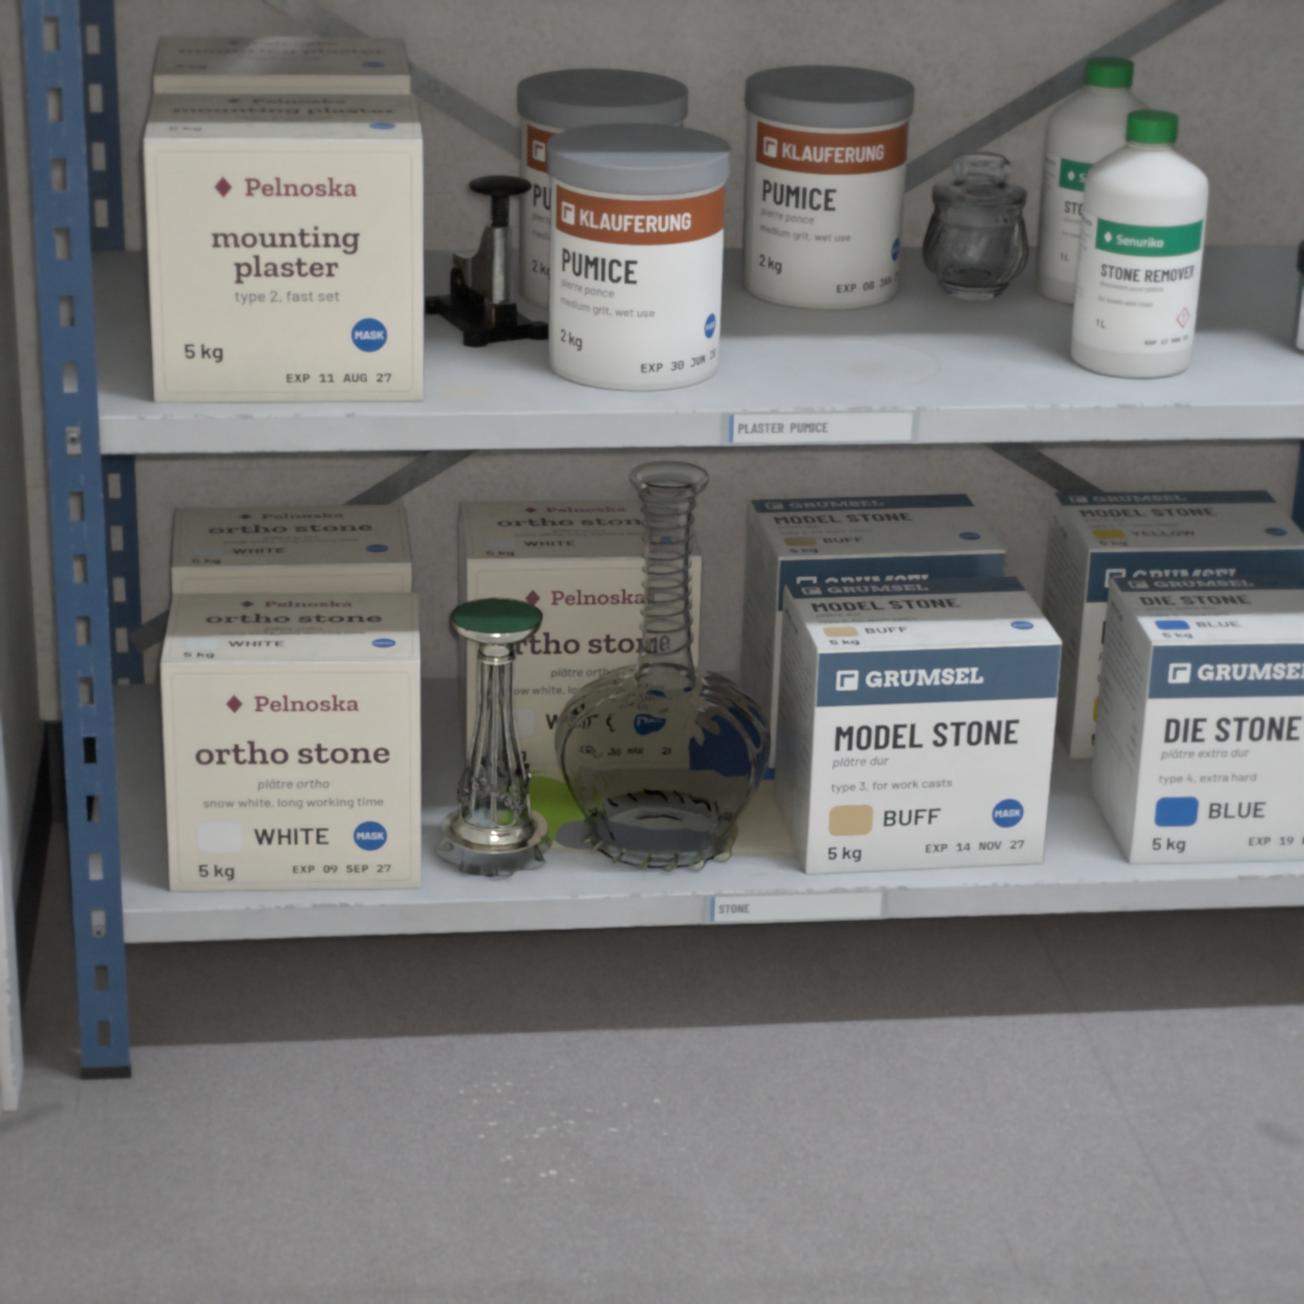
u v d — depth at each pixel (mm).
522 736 2620
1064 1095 2456
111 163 2595
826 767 2436
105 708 2310
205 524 2608
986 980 2625
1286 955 2681
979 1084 2467
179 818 2391
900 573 2598
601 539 2601
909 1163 2357
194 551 2549
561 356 2329
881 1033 2538
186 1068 2457
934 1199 2312
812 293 2512
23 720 2644
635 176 2239
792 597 2493
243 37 2491
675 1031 2531
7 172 2608
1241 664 2442
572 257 2289
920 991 2604
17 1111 2391
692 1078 2464
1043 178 2546
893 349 2425
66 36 2107
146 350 2370
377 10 2592
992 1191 2325
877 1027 2547
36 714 2775
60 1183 2300
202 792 2383
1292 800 2497
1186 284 2351
